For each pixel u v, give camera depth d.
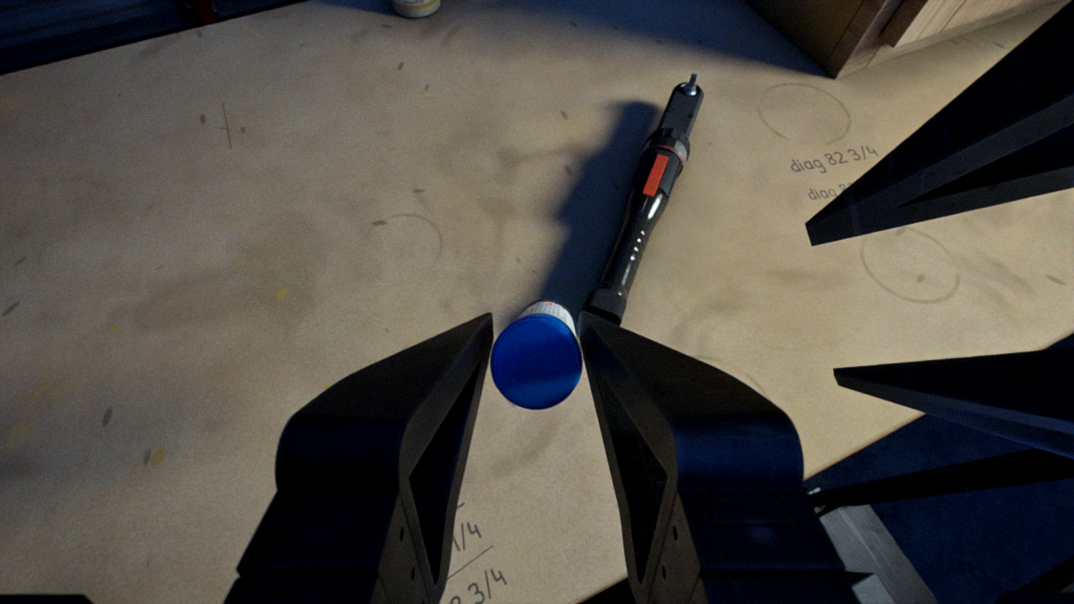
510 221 0.383
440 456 0.110
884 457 0.990
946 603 0.869
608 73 0.468
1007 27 0.502
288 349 0.331
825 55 0.462
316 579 0.061
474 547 0.273
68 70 0.472
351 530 0.066
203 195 0.396
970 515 0.938
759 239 0.374
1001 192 0.103
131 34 1.649
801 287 0.353
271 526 0.067
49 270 0.362
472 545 0.273
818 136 0.427
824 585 0.060
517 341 0.125
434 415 0.088
